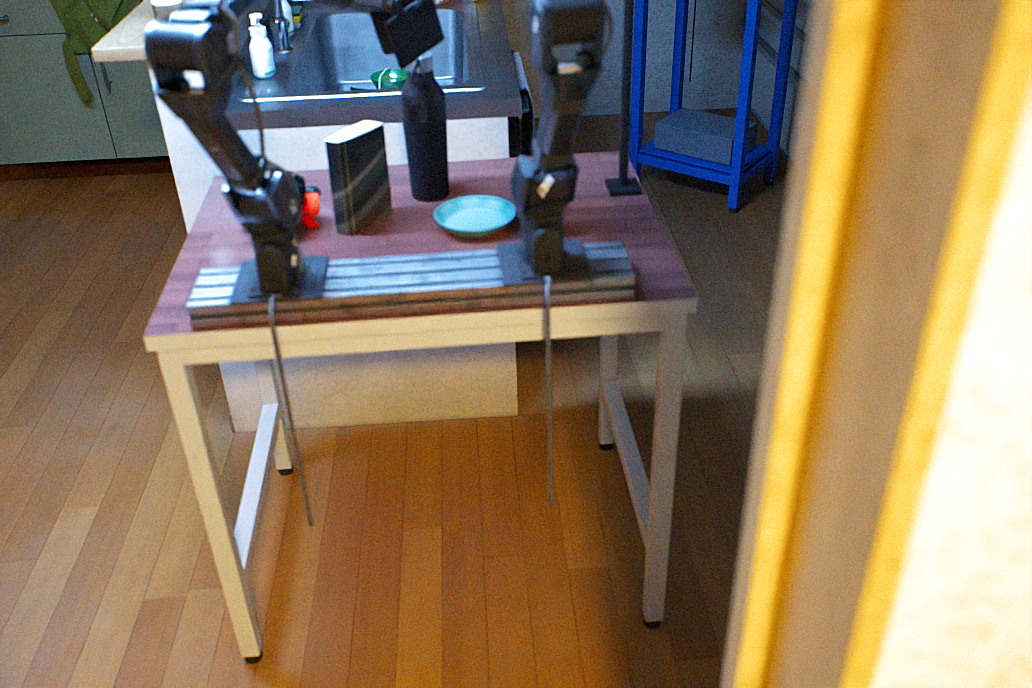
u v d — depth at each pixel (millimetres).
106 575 2092
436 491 2289
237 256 1665
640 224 1723
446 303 1480
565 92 1250
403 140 2101
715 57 4320
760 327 2856
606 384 2260
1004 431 502
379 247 1678
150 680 1856
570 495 2263
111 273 3267
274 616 1981
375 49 2763
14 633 1964
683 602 1979
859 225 529
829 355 585
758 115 4322
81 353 2849
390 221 1764
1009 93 393
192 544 2164
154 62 1193
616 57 4292
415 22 1607
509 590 2021
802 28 3519
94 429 2534
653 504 1744
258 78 2232
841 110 521
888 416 506
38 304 3103
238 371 2400
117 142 3759
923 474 504
